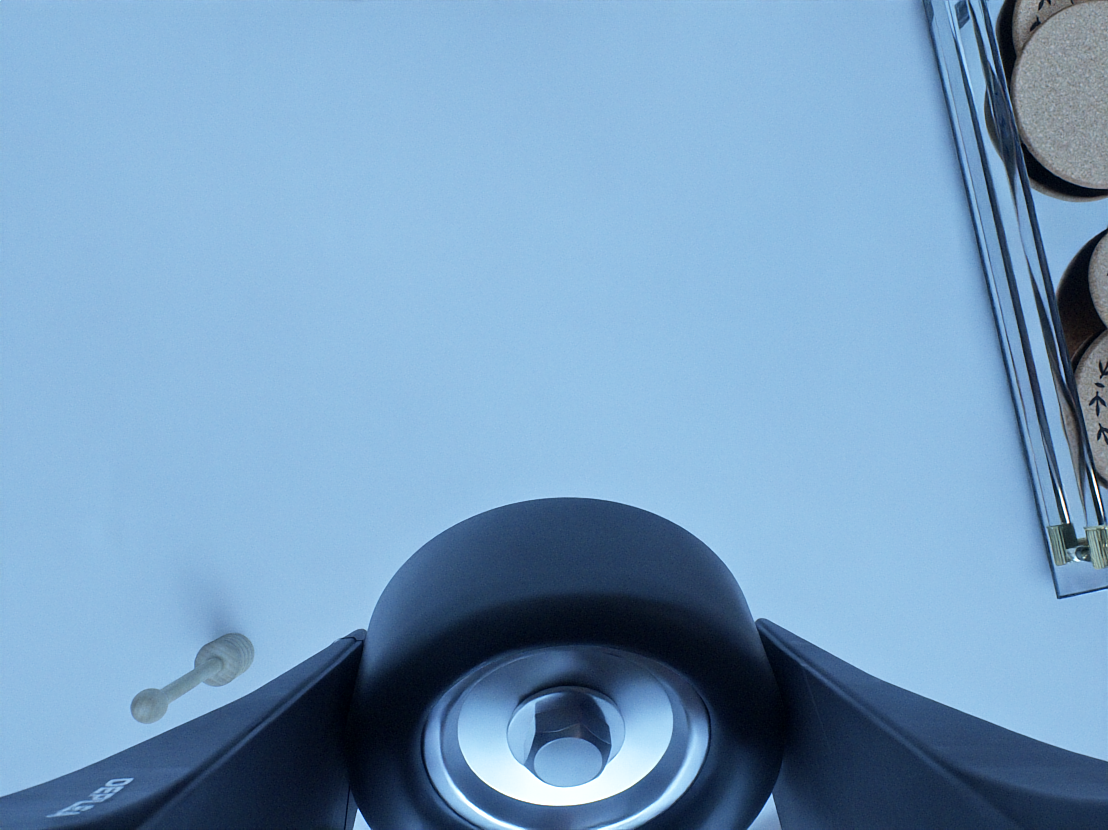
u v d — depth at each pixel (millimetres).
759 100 467
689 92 464
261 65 446
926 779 77
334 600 423
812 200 464
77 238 430
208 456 425
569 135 456
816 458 450
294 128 444
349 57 450
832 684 102
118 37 441
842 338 458
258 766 90
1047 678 449
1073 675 450
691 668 108
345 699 121
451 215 447
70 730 407
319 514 426
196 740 86
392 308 439
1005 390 462
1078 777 68
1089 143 455
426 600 110
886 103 473
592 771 118
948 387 460
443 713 116
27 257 427
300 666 114
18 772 404
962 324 464
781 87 469
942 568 450
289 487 426
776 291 457
